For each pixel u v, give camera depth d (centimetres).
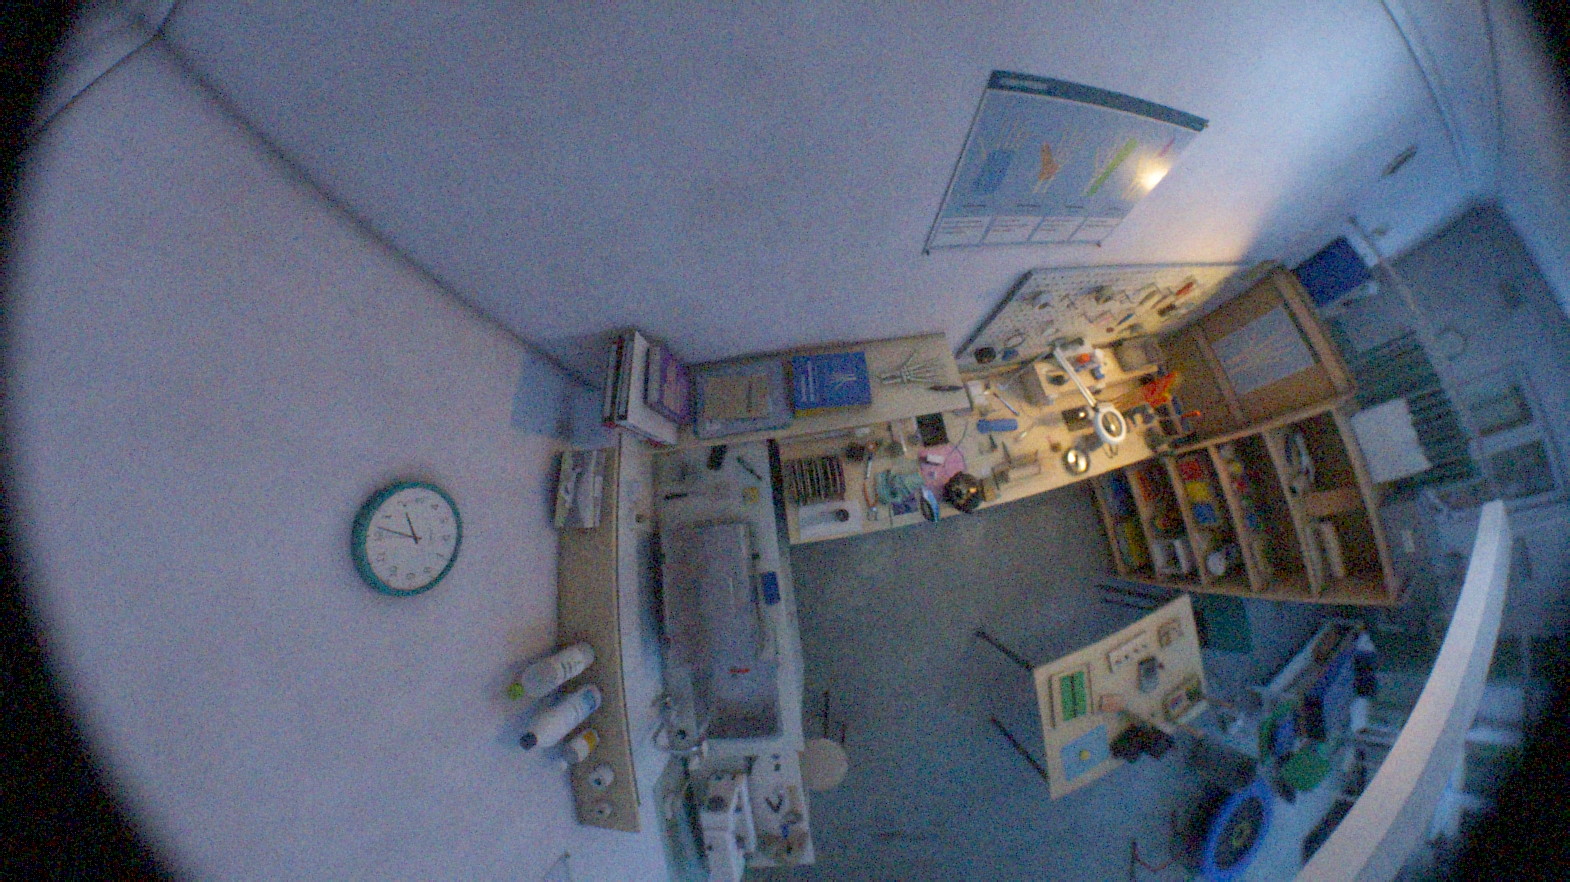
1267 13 20.1
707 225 60.0
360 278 38.0
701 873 80.0
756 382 108.9
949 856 117.9
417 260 48.7
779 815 96.6
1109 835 105.3
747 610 112.6
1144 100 39.6
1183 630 117.0
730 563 120.0
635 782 75.1
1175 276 94.6
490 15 22.5
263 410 21.4
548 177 43.6
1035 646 178.5
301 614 20.1
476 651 47.6
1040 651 176.6
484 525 60.1
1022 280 91.4
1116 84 38.0
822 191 56.7
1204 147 46.6
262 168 18.7
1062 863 102.0
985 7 30.3
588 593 77.7
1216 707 130.9
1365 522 56.4
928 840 125.2
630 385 78.2
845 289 86.0
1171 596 150.0
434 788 25.6
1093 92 39.8
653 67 33.8
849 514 146.9
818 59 36.3
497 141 35.9
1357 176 42.3
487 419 67.1
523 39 26.2
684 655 105.0
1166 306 112.5
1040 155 51.9
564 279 65.0
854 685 176.4
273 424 22.7
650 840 67.2
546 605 71.9
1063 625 182.4
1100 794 123.0
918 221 66.3
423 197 38.6
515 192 44.1
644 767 82.2
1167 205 63.8
